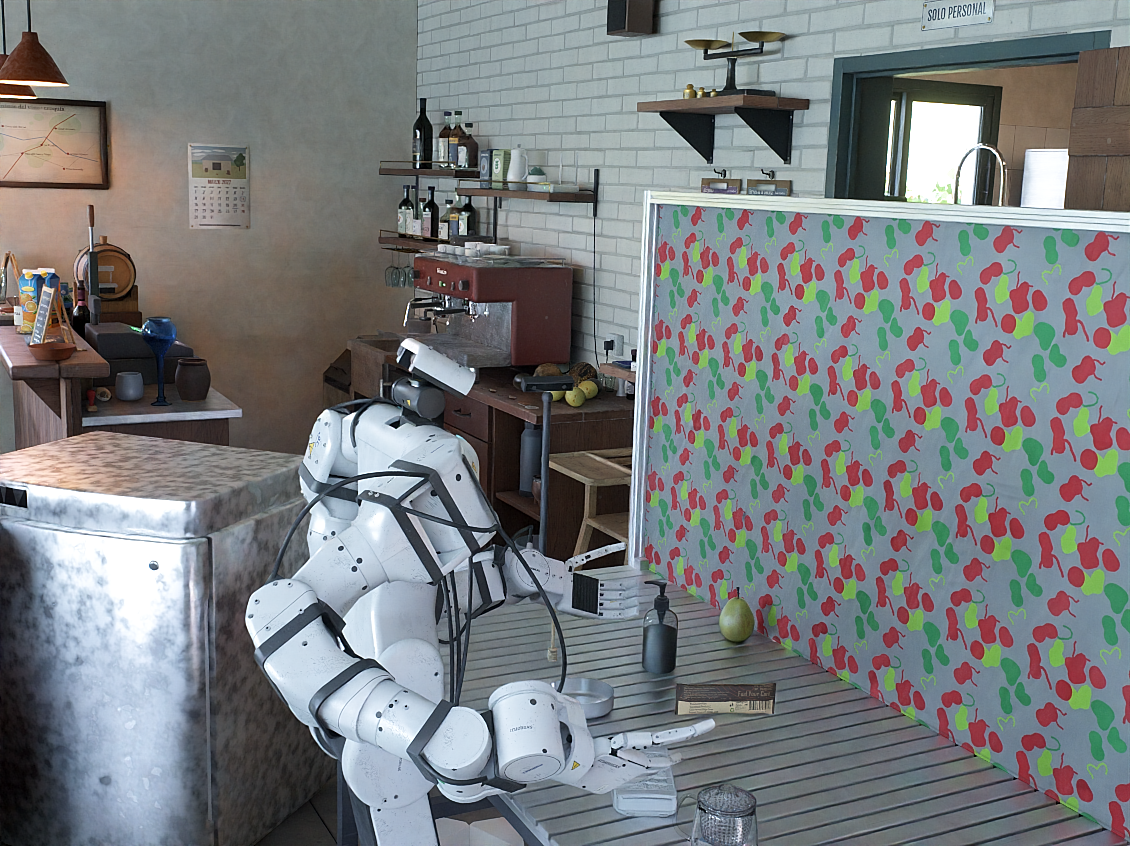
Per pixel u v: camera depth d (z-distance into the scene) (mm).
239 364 6589
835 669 2553
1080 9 2991
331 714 1500
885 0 3575
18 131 5909
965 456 2199
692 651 2659
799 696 2442
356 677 1510
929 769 2152
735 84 4100
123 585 2905
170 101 6208
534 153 5572
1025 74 5892
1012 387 2095
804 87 3907
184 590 2882
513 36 5694
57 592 2962
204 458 3292
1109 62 2856
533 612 2865
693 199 2892
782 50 3998
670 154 4604
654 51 4658
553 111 5393
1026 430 2073
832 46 3785
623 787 1625
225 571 2980
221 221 6415
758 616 2786
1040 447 2049
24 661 3035
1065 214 1943
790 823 1954
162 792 2978
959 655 2238
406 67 6726
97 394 4405
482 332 5300
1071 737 2023
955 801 2042
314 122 6551
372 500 1640
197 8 6190
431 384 5402
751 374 2762
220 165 6365
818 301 2541
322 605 1570
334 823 3394
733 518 2854
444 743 1448
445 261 5225
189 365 4427
